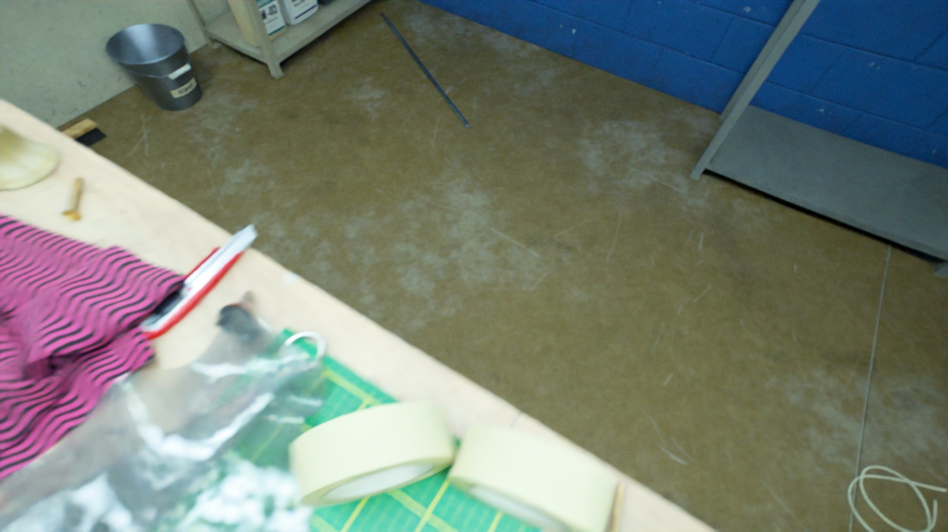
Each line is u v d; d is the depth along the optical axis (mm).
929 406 1414
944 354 1508
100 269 446
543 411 1360
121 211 525
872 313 1580
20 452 387
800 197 1723
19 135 537
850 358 1487
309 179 1820
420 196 1792
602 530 294
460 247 1669
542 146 1967
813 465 1307
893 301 1608
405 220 1726
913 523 1243
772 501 1252
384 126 2000
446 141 1963
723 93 2052
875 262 1696
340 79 2163
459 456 325
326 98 2087
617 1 2007
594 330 1509
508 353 1455
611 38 2137
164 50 1987
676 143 2007
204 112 2006
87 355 428
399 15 2473
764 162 1818
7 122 592
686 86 2115
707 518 1223
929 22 1574
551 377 1417
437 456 308
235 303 431
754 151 1851
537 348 1468
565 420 1348
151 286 443
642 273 1636
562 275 1619
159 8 2031
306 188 1794
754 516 1231
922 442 1356
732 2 1794
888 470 1307
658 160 1947
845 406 1402
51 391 393
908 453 1337
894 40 1644
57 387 396
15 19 1683
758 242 1729
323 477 286
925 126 1776
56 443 391
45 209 522
